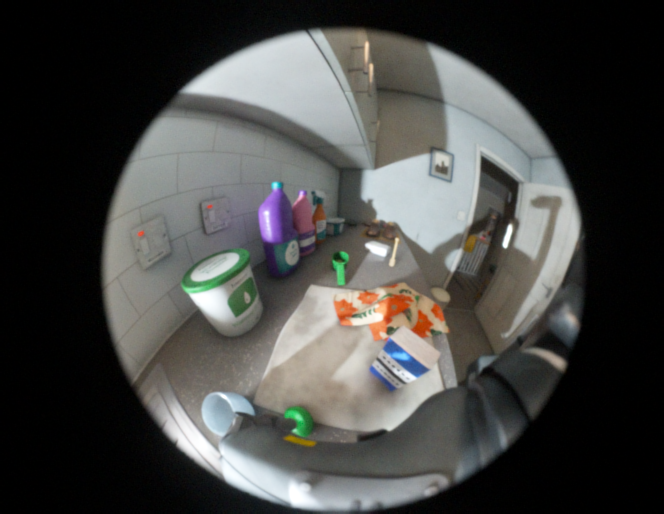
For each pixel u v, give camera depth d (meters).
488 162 0.871
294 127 0.285
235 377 0.120
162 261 0.104
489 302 1.075
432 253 1.184
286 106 0.157
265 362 0.160
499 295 0.914
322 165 0.713
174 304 0.136
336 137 0.398
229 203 0.261
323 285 0.357
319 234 0.618
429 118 0.527
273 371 0.150
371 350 0.202
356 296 0.318
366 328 0.243
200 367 0.102
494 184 1.399
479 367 0.171
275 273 0.354
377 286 0.369
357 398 0.130
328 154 0.630
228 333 0.173
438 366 0.160
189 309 0.179
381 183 1.012
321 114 0.223
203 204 0.177
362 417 0.104
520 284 0.592
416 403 0.112
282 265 0.350
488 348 0.806
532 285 0.414
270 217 0.275
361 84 0.142
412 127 0.645
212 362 0.122
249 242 0.377
